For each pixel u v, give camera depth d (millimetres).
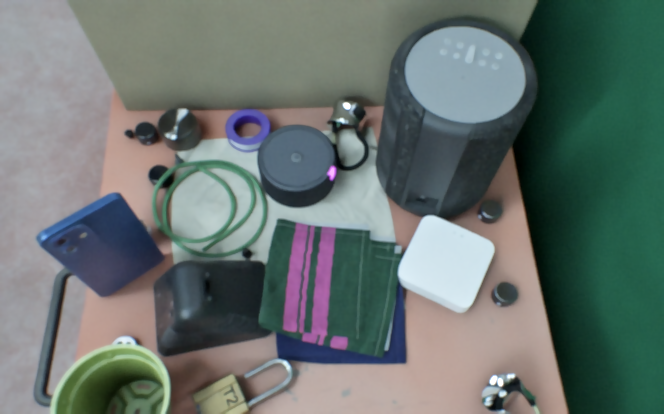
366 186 718
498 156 589
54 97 1470
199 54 662
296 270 656
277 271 652
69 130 1433
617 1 778
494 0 613
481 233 697
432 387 622
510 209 712
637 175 738
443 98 546
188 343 609
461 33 579
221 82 708
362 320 631
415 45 571
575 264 914
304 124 753
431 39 574
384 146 636
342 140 744
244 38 643
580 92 881
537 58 1039
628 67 753
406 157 599
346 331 622
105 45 645
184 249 672
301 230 680
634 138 742
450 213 681
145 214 694
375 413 609
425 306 658
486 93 550
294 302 638
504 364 634
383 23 633
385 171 666
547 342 646
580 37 879
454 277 649
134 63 672
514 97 549
